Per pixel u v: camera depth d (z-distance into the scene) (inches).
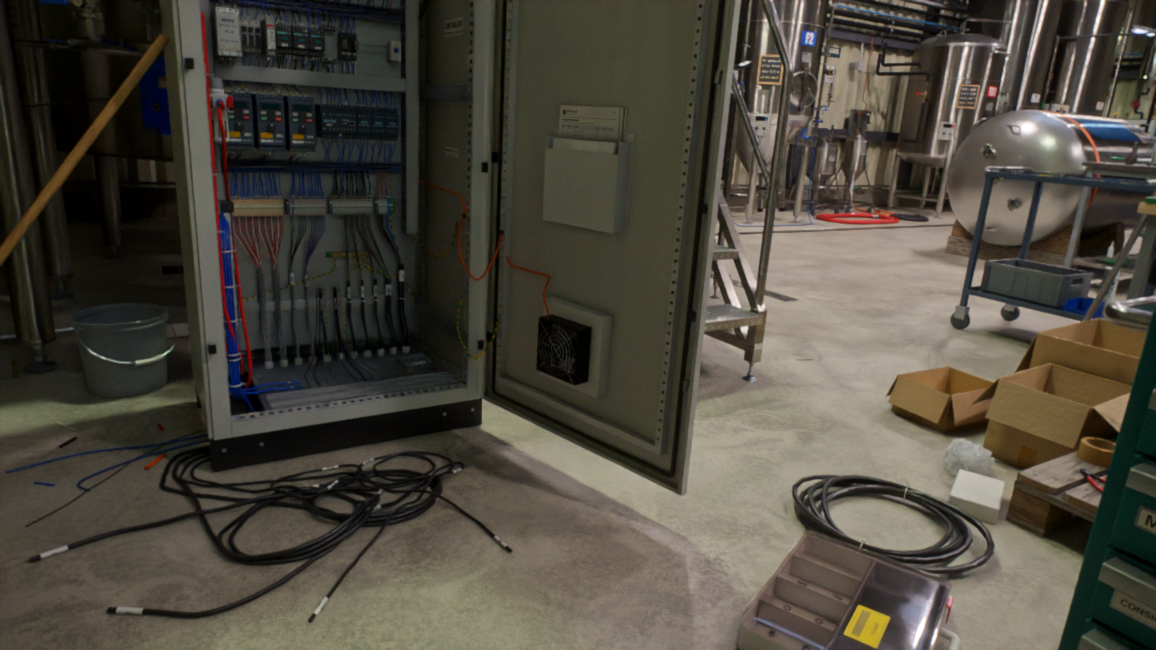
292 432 80.99
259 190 88.25
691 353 67.34
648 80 66.38
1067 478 75.55
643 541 69.79
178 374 104.62
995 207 234.04
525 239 81.87
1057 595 65.21
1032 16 376.75
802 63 291.21
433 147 98.25
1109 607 30.62
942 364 130.48
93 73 160.16
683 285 67.04
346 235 96.62
